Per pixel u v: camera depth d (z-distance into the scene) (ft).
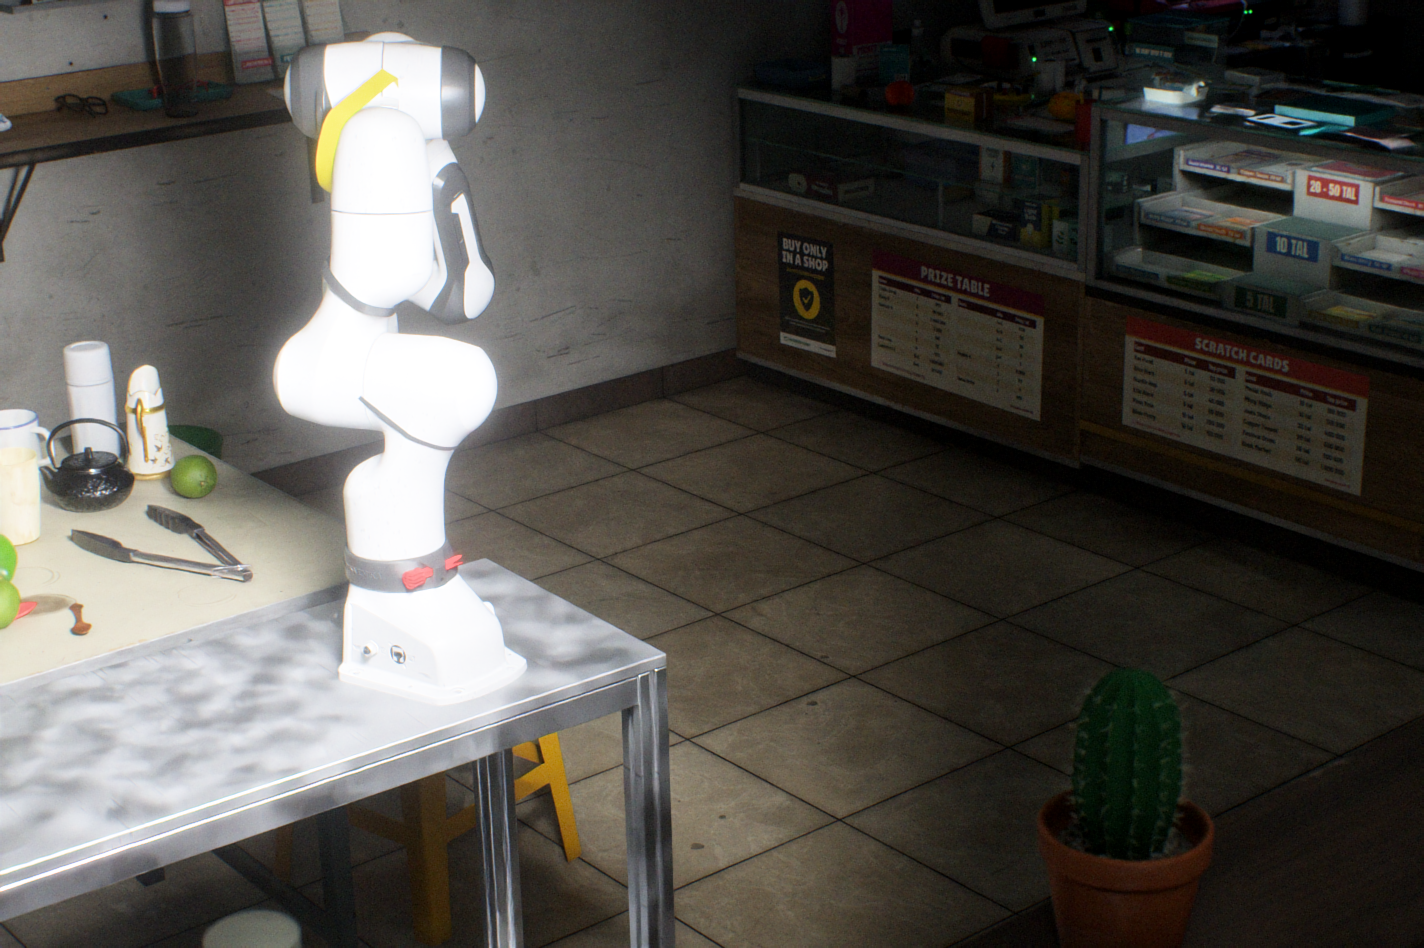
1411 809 4.513
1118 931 3.930
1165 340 16.283
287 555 10.026
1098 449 17.037
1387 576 15.383
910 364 18.423
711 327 19.986
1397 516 15.075
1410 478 14.937
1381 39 22.165
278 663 8.813
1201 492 16.354
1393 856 4.344
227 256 16.897
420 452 8.375
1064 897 3.968
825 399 19.507
